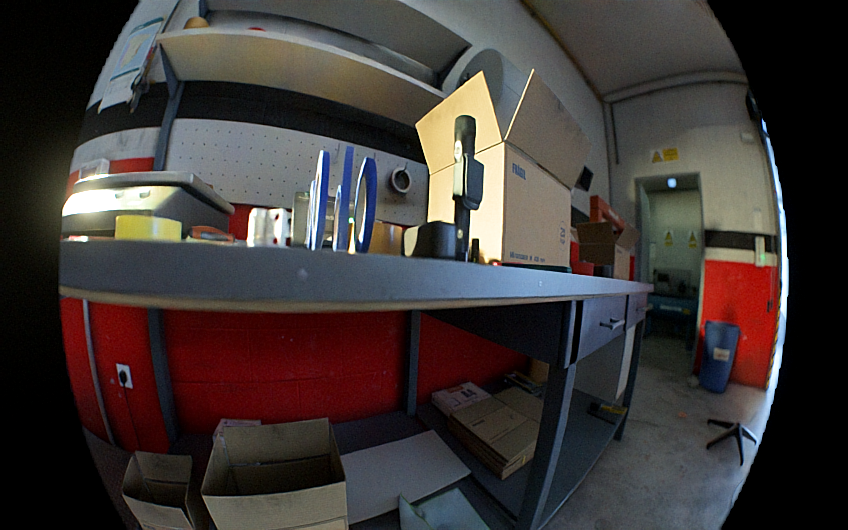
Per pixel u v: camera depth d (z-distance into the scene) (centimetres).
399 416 109.9
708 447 64.2
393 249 41.0
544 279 31.5
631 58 180.2
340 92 81.2
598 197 142.3
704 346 138.4
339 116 92.6
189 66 47.2
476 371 144.7
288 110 81.2
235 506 28.9
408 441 92.0
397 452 85.0
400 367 115.8
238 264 13.3
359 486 66.6
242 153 72.1
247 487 46.7
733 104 84.7
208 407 69.7
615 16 140.1
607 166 268.6
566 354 44.0
